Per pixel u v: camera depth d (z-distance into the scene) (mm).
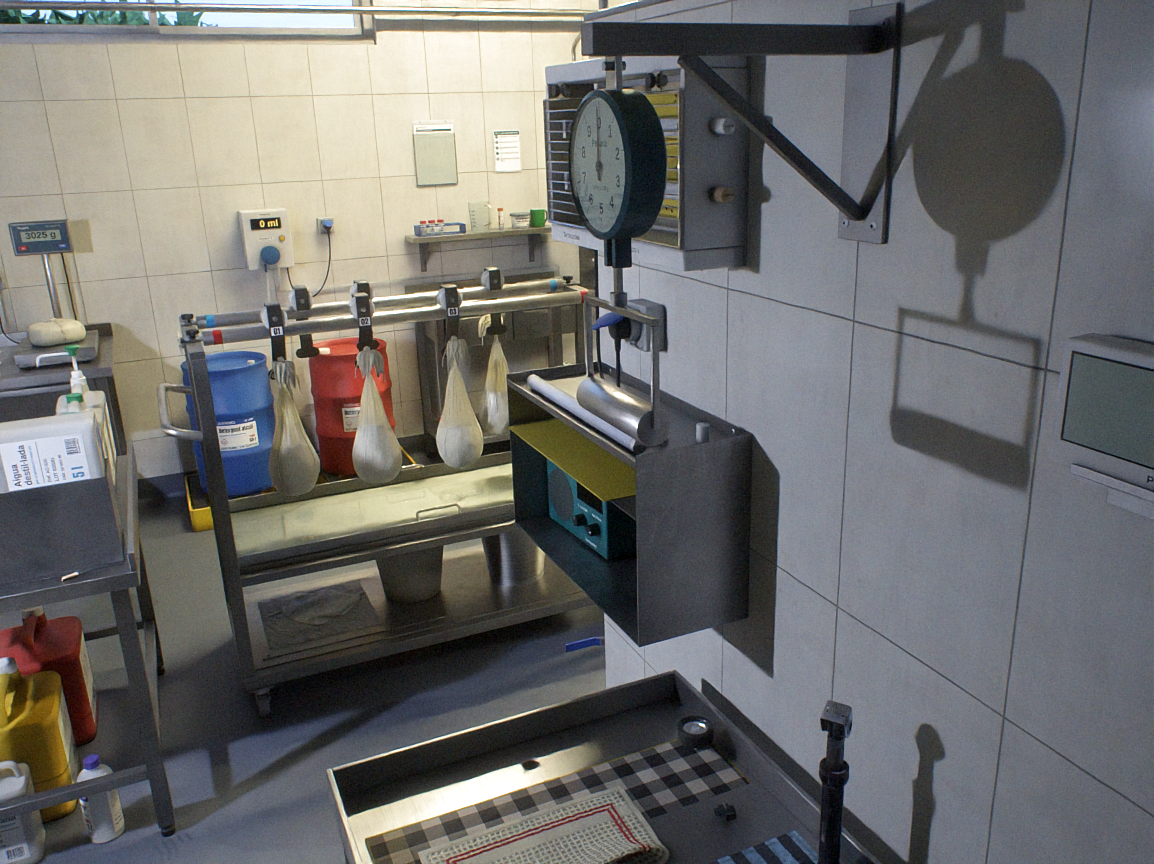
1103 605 932
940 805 1195
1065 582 968
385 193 4943
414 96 4872
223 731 2976
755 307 1393
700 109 1297
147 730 2432
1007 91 939
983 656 1088
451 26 4855
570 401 1638
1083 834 998
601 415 1086
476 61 4954
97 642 3521
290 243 4692
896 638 1222
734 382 1477
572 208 1769
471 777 1527
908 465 1151
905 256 1101
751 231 1372
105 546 2314
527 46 5042
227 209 4652
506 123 5107
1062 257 912
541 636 3466
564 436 1781
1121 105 834
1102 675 945
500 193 5197
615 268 1017
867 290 1169
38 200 4316
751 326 1410
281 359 2864
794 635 1435
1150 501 807
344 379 4635
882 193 1108
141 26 4341
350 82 4728
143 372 4694
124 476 2919
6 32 4141
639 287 1716
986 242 992
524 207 5275
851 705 1332
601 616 3592
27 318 4424
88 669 3040
